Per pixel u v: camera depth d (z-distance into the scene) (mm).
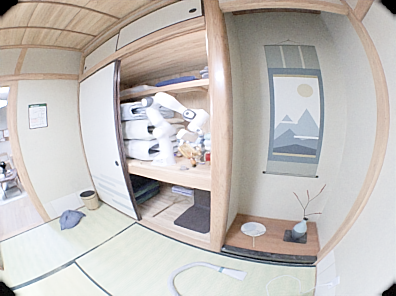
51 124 1173
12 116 707
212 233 938
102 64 1038
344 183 764
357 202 496
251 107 1139
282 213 1226
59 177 1297
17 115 767
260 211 1328
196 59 1275
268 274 661
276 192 1214
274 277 616
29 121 913
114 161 1260
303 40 748
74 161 1487
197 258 917
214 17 541
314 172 1017
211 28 576
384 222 229
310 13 563
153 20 713
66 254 682
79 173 1550
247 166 1284
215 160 779
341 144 866
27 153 932
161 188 2251
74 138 1469
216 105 699
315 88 856
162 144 1226
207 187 955
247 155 1260
